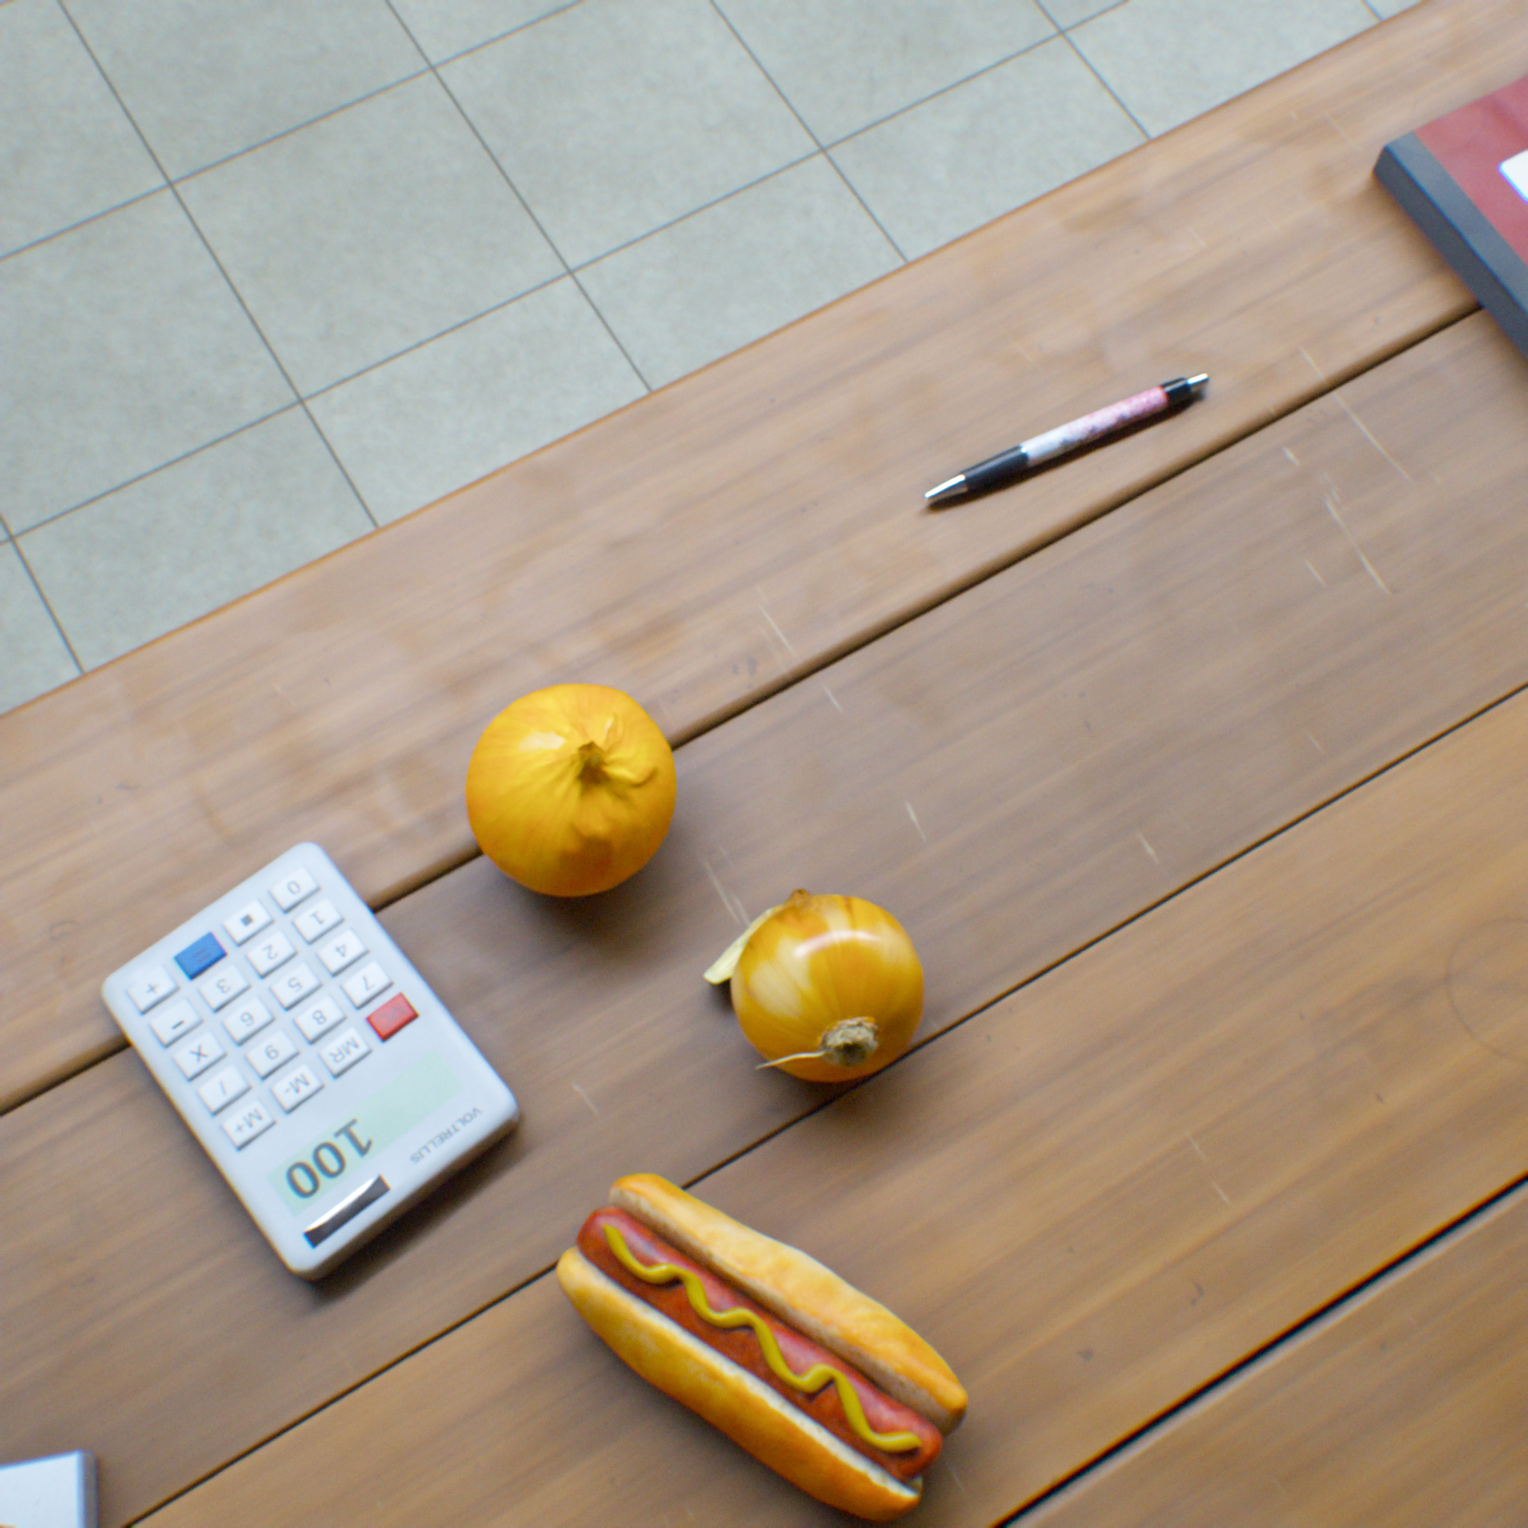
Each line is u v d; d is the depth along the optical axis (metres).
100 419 1.959
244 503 1.924
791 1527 0.714
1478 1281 0.751
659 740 0.770
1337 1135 0.771
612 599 0.859
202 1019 0.768
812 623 0.855
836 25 2.162
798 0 2.175
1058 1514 0.717
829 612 0.857
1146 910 0.808
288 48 2.140
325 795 0.822
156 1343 0.737
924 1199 0.760
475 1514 0.715
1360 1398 0.734
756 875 0.810
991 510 0.878
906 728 0.837
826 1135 0.769
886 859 0.814
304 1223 0.735
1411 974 0.797
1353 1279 0.750
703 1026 0.786
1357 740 0.837
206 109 2.108
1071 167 2.092
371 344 1.997
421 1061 0.760
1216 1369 0.737
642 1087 0.776
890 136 2.105
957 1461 0.723
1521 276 0.907
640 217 2.061
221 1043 0.765
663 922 0.802
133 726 0.833
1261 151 0.956
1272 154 0.955
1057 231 0.937
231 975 0.775
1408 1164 0.767
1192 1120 0.773
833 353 0.909
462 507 0.876
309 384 1.978
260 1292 0.744
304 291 2.020
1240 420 0.897
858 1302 0.708
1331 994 0.793
